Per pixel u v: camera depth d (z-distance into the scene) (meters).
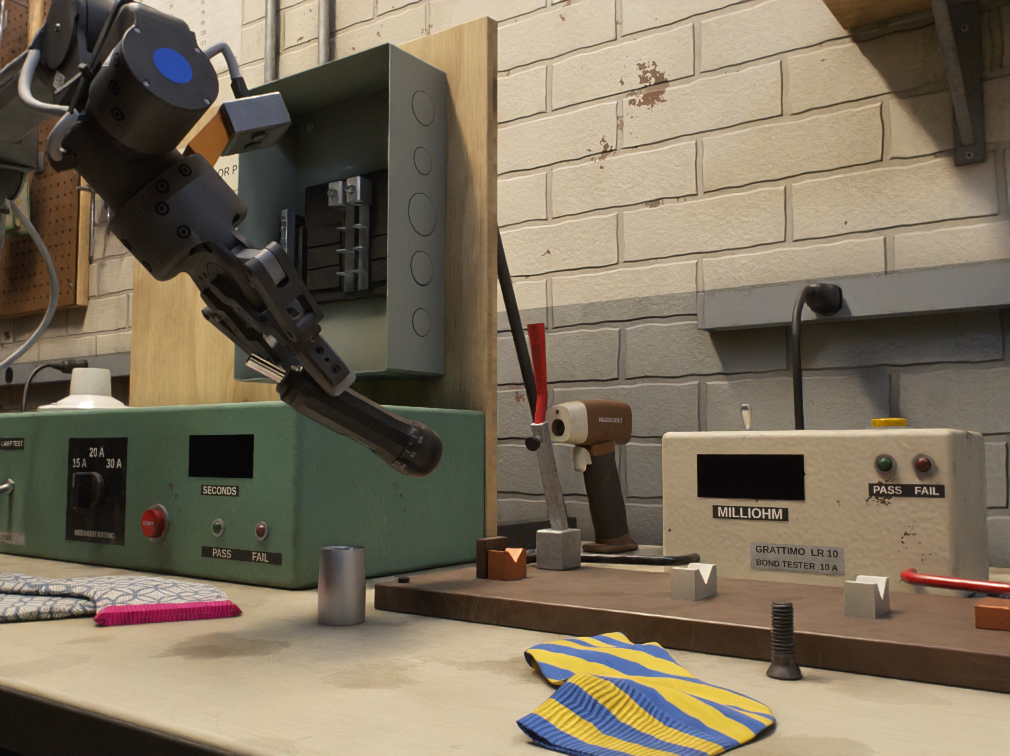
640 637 0.521
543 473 0.715
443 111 0.986
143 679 0.442
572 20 1.227
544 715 0.352
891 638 0.451
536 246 1.238
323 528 0.746
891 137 0.984
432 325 0.956
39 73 0.613
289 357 0.632
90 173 0.563
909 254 0.966
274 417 0.745
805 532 0.684
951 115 0.951
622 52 1.180
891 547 0.649
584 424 0.970
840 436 0.674
